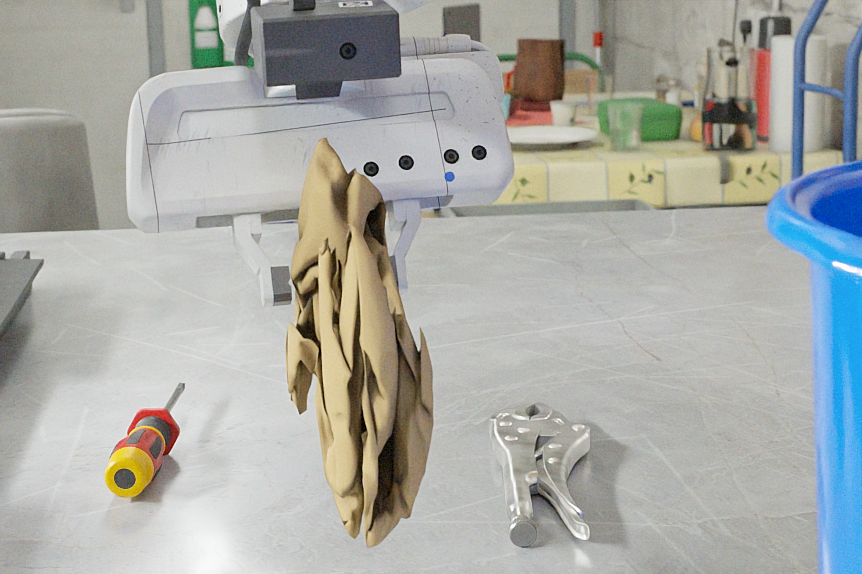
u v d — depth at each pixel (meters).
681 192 3.451
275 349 1.443
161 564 0.979
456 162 0.885
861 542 0.550
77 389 1.336
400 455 0.831
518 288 1.649
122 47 5.463
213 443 1.196
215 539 1.016
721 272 1.700
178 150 0.864
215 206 0.861
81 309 1.599
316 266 0.845
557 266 1.743
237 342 1.468
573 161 3.444
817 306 0.569
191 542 1.012
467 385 1.325
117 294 1.657
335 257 0.797
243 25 0.871
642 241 1.859
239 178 0.866
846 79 3.019
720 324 1.496
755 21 4.018
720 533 1.009
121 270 1.765
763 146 3.595
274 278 0.867
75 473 1.139
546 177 3.409
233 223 0.875
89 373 1.381
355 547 0.999
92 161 5.531
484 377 1.346
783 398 1.275
